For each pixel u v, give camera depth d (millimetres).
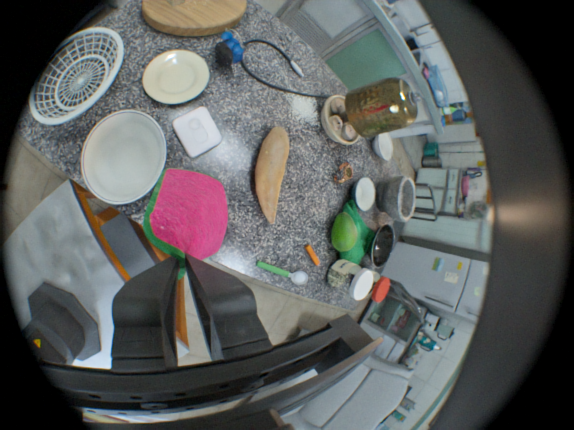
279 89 336
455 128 2178
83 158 149
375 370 1281
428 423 890
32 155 340
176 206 137
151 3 123
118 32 131
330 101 388
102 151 181
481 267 1148
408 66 821
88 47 106
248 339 57
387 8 549
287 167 379
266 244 378
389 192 497
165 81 218
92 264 217
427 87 881
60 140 135
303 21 856
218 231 227
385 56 867
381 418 939
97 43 115
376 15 591
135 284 56
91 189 163
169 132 249
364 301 2178
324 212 451
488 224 1356
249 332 60
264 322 1384
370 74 1085
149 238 92
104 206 708
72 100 124
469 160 2101
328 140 428
